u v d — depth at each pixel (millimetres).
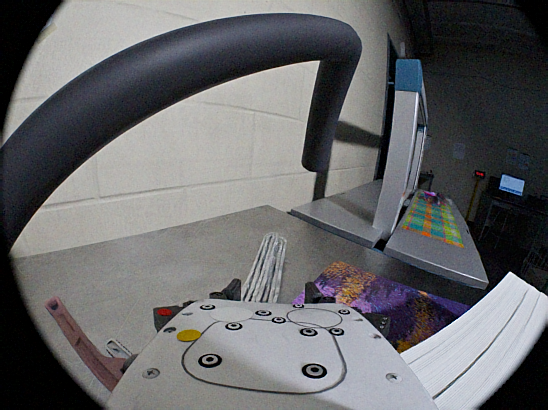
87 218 244
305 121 689
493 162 2086
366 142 1231
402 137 437
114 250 255
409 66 384
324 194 935
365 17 876
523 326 53
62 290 124
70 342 67
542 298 65
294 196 751
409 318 199
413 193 1128
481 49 1775
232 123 468
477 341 65
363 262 348
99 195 261
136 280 212
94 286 164
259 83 494
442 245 414
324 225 532
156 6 225
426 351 72
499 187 1883
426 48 2506
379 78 1214
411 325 186
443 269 317
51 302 92
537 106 1277
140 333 136
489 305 92
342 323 69
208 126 421
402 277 298
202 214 465
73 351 66
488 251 1649
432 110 2736
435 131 2769
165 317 79
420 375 57
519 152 1700
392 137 455
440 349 70
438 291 248
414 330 176
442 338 78
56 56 120
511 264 1267
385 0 1113
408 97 407
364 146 1216
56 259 163
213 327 58
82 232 236
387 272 315
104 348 94
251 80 471
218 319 66
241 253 344
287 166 675
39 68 101
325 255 368
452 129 2543
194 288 234
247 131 511
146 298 188
